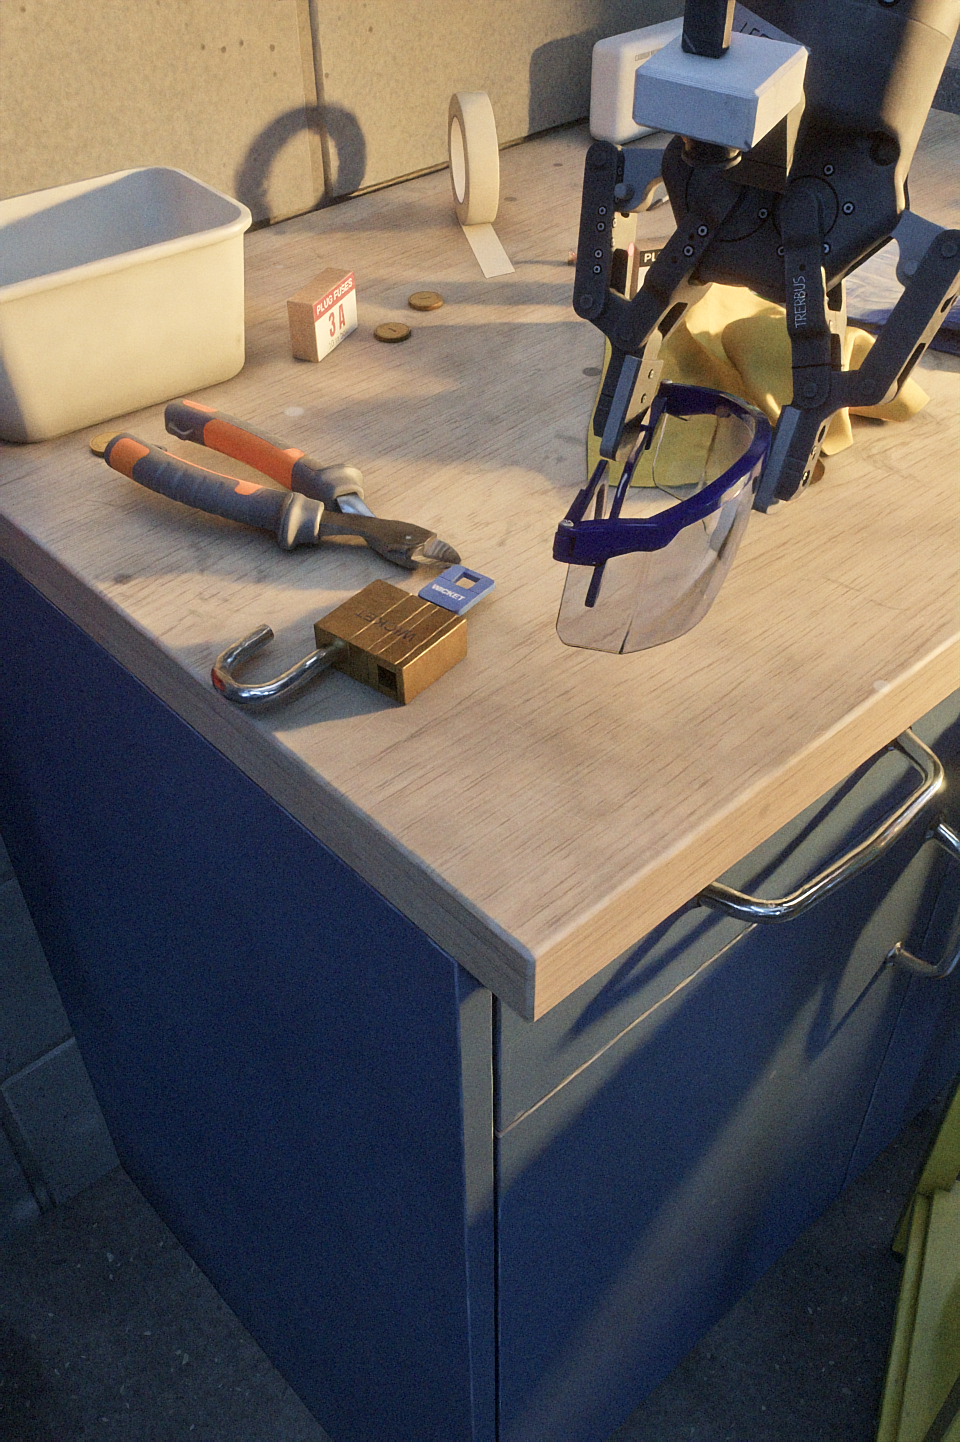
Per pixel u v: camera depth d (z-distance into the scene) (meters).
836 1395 1.207
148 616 0.597
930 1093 1.245
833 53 0.395
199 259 0.705
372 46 0.934
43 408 0.701
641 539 0.385
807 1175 1.065
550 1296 0.769
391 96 0.965
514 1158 0.630
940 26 0.401
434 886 0.481
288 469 0.654
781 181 0.411
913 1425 1.047
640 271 0.820
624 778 0.514
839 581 0.610
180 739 0.618
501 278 0.870
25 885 1.072
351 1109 0.682
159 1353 1.243
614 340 0.471
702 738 0.531
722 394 0.492
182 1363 1.236
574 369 0.772
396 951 0.537
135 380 0.726
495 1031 0.554
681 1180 0.834
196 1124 0.995
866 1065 1.019
